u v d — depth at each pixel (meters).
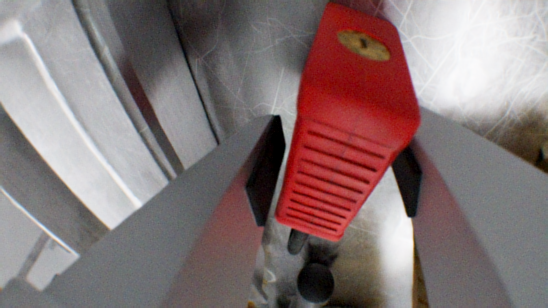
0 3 0.062
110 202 0.193
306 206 0.059
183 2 0.073
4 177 0.118
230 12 0.073
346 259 0.175
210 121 0.111
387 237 0.138
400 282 0.184
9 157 0.122
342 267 0.188
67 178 0.150
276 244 0.189
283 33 0.073
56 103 0.134
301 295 0.176
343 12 0.058
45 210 0.154
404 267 0.162
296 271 0.224
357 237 0.147
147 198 0.209
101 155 0.177
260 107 0.097
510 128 0.067
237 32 0.077
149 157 0.152
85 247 0.196
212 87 0.097
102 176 0.182
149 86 0.064
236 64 0.086
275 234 0.176
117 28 0.050
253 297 0.189
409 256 0.148
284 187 0.057
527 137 0.066
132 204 0.218
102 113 0.134
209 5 0.072
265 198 0.053
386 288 0.201
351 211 0.056
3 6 0.068
